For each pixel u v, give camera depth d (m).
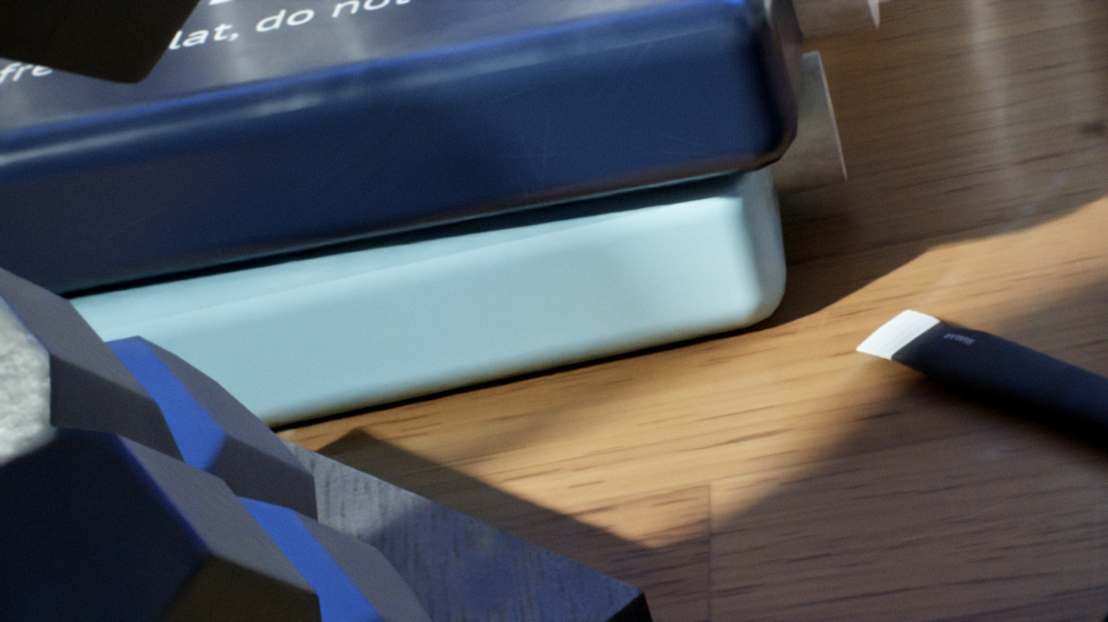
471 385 0.463
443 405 0.460
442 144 0.430
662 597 0.396
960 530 0.391
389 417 0.461
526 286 0.446
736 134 0.424
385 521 0.385
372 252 0.448
